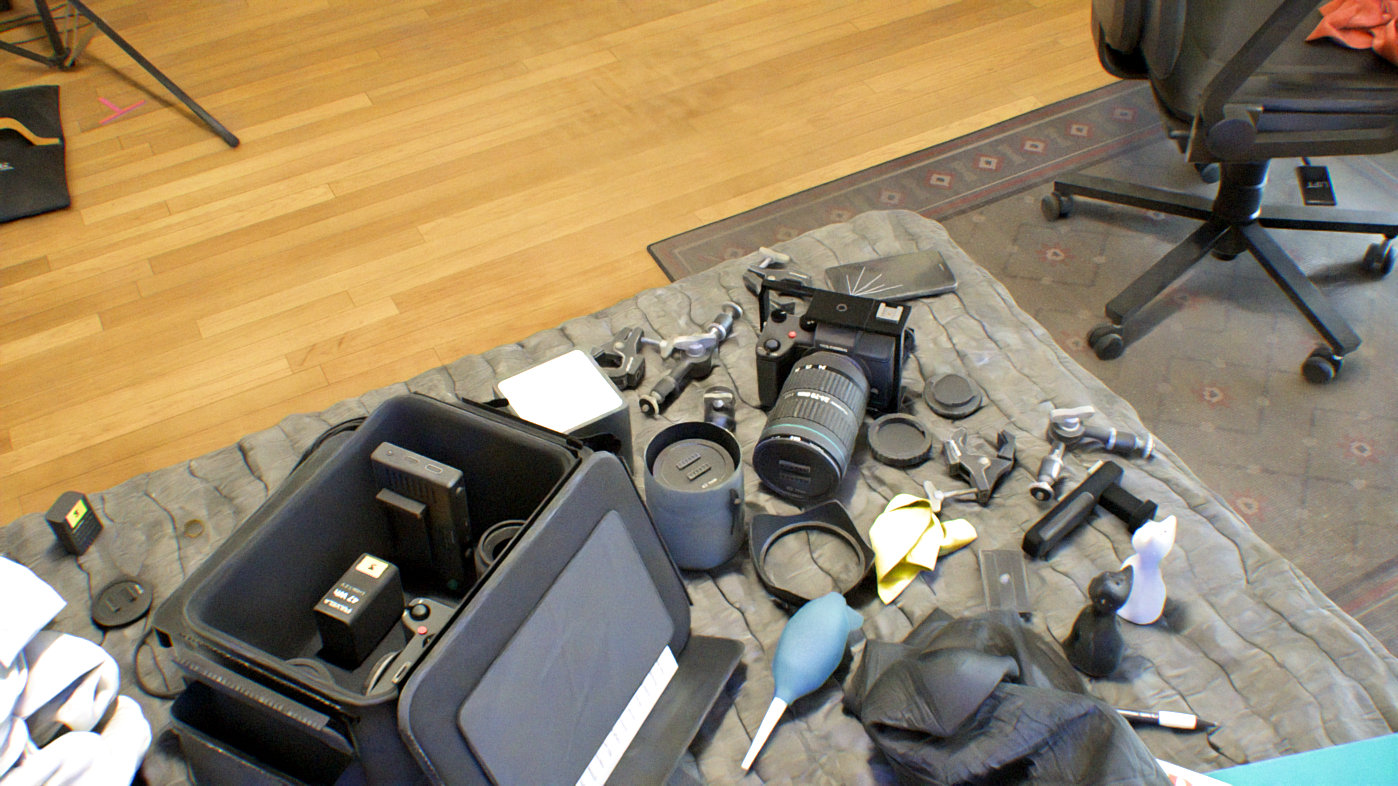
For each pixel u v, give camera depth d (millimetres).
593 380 1330
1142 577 1199
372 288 2547
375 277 2569
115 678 1139
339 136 2904
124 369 2416
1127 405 1447
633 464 1365
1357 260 2498
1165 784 1074
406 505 1187
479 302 2508
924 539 1273
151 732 1185
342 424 1381
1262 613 1237
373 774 1024
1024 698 1092
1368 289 2441
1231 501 2109
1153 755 1141
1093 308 2431
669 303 1561
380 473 1193
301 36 3202
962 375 1450
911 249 1612
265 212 2725
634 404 1449
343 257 2614
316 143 2888
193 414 2330
